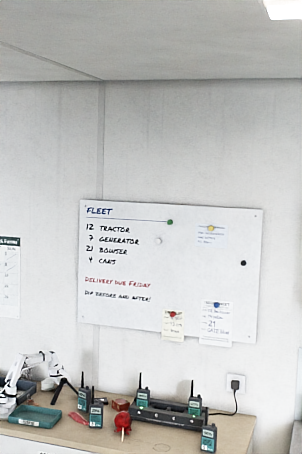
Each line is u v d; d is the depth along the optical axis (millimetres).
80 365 2884
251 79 2507
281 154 2497
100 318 2799
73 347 2887
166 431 2452
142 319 2733
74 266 2844
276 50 1859
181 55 2000
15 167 2893
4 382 2856
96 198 2774
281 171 2504
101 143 2741
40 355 2677
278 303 2559
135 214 2696
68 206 2825
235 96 2534
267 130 2506
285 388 2584
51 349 2926
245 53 1927
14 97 2860
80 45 1880
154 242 2680
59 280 2876
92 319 2812
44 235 2879
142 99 2663
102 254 2765
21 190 2895
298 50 1848
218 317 2620
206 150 2594
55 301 2894
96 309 2801
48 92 2802
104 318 2792
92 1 1348
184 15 1451
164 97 2631
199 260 2623
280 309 2559
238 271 2574
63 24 1591
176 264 2658
